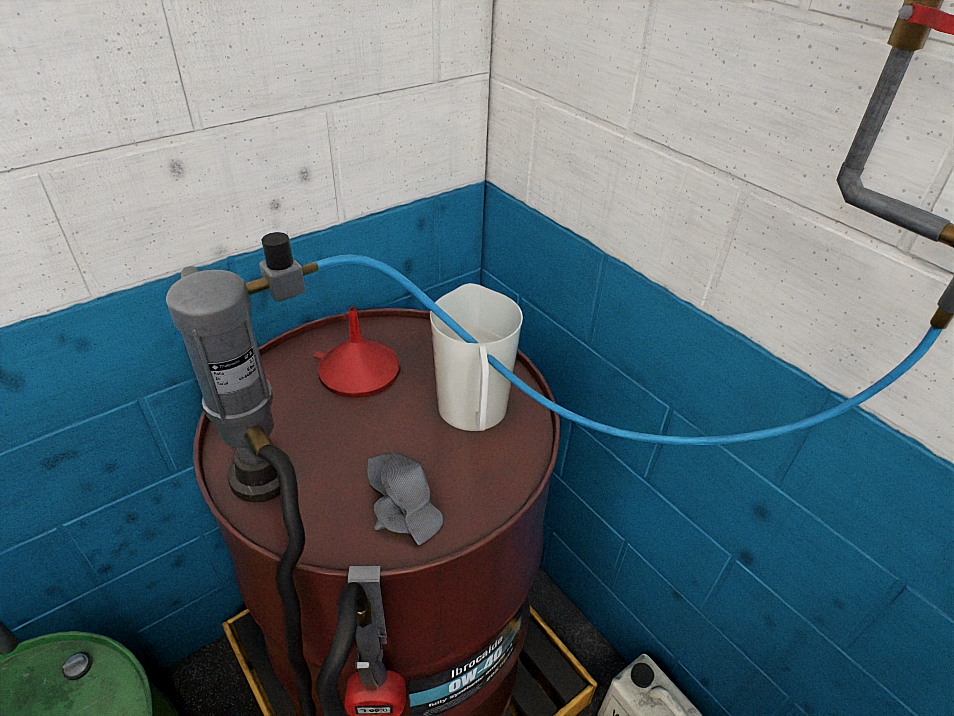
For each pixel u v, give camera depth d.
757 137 0.848
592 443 1.439
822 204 0.811
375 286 1.364
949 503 0.819
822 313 0.868
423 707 1.110
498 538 0.852
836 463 0.939
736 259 0.948
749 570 1.182
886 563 0.934
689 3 0.853
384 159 1.201
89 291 0.999
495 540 0.849
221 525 0.881
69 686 1.059
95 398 1.104
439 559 0.814
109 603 1.390
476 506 0.896
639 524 1.409
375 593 0.801
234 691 1.609
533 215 1.302
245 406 0.780
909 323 0.778
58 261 0.944
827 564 1.023
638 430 1.289
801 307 0.891
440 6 1.097
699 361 1.085
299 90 1.028
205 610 1.610
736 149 0.880
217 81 0.943
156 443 1.238
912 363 0.735
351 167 1.167
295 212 1.147
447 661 1.001
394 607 0.859
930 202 0.711
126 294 1.037
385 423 1.013
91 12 0.803
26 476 1.102
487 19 1.170
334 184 1.167
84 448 1.143
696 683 1.461
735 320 0.992
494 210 1.407
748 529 1.140
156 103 0.909
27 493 1.120
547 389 1.066
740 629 1.261
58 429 1.095
